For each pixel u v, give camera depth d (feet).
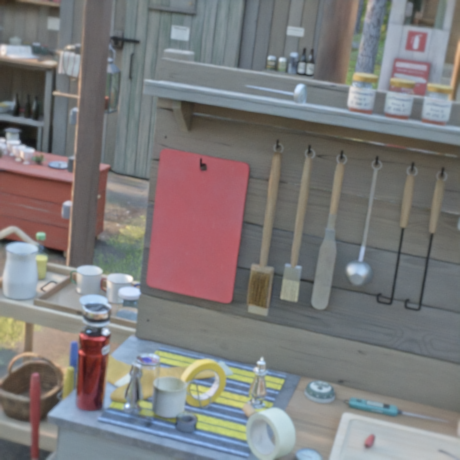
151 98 24.138
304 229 7.186
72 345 7.205
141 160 24.692
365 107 6.500
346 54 28.118
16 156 18.251
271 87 6.965
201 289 7.484
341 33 26.233
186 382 6.637
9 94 27.924
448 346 7.090
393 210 6.936
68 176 17.492
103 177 18.648
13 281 9.653
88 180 13.724
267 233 7.179
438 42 21.091
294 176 7.096
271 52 23.141
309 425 6.727
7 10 27.208
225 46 23.179
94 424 6.366
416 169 6.718
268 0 22.819
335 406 7.075
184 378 6.638
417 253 6.969
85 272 10.207
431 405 7.259
